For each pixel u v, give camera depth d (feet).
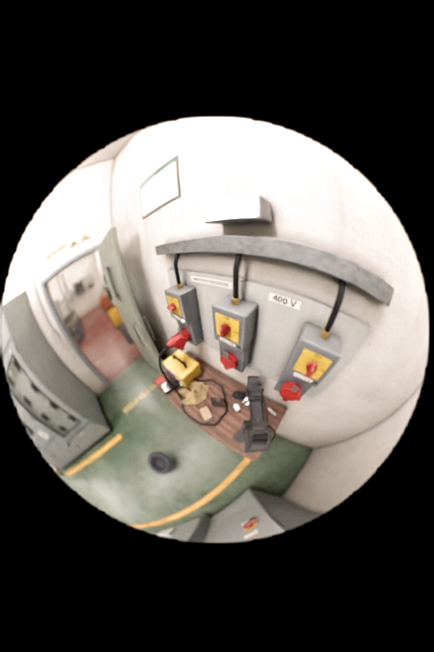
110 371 6.663
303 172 0.330
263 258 1.310
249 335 1.759
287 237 0.992
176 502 1.503
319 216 0.623
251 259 1.410
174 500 1.584
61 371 2.654
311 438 2.529
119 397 5.351
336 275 0.723
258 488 2.038
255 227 1.129
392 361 0.477
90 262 11.797
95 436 2.809
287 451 3.128
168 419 4.727
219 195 1.051
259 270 1.432
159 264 2.637
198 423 2.396
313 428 2.236
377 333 0.670
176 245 1.691
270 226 1.024
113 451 2.911
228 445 1.996
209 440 4.018
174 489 2.095
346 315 0.910
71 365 3.595
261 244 1.031
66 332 3.294
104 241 2.286
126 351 8.046
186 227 1.647
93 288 13.959
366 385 0.920
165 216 1.708
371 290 0.503
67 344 3.324
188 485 2.345
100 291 15.180
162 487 2.077
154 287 3.379
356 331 0.870
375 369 0.761
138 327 3.780
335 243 0.683
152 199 1.538
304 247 0.795
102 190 1.558
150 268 2.985
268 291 1.442
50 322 2.337
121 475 1.971
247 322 1.516
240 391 2.791
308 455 2.635
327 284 0.977
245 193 0.890
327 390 1.541
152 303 4.072
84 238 2.473
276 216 0.909
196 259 1.932
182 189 1.183
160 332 5.101
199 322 2.625
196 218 1.453
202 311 2.461
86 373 4.416
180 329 2.568
